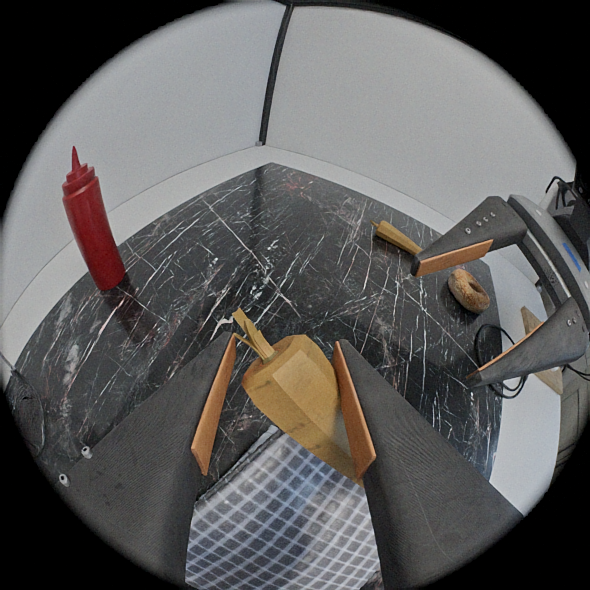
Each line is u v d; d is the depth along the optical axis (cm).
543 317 42.6
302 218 43.0
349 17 25.5
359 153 62.4
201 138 50.0
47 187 18.5
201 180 48.9
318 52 40.9
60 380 16.5
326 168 64.6
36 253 22.2
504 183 43.3
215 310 27.6
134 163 36.8
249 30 29.1
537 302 46.5
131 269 29.1
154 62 20.3
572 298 6.7
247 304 28.9
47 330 19.3
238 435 19.5
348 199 52.0
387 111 48.7
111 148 28.7
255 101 56.3
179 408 5.2
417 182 59.7
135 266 29.6
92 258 21.2
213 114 47.3
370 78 42.8
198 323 26.1
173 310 26.4
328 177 59.6
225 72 38.5
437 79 33.2
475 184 49.6
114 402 17.9
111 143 27.9
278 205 44.8
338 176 61.6
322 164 66.6
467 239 9.9
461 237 10.0
